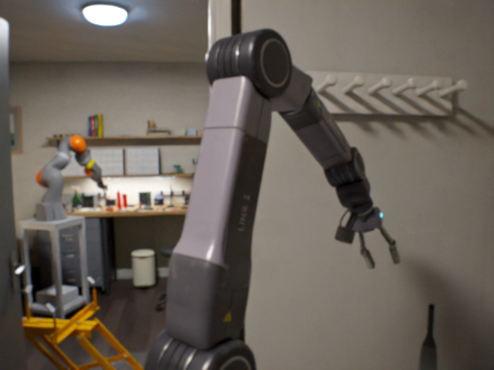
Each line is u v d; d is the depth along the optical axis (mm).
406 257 975
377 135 936
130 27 3217
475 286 1018
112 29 3254
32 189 4448
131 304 3900
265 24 871
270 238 911
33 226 3326
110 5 2644
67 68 4412
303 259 928
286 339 937
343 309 956
